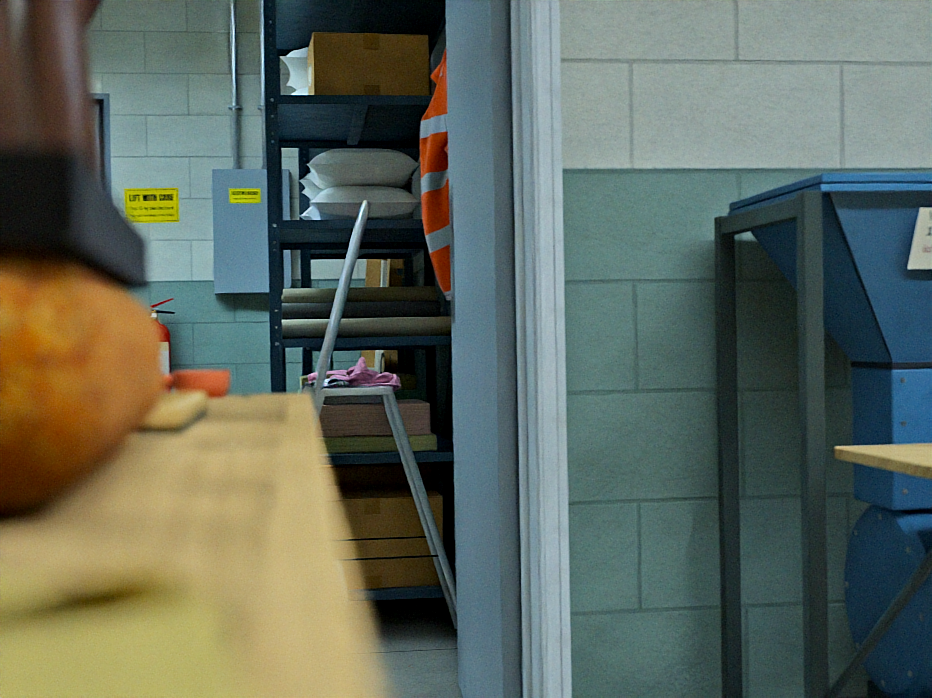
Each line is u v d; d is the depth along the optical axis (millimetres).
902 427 2105
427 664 3655
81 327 360
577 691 2402
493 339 2572
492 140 2533
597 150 2400
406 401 4225
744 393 2439
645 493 2416
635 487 2413
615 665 2410
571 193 2395
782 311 2447
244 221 6319
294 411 939
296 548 317
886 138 2472
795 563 2454
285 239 4703
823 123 2455
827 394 2460
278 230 3962
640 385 2413
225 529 351
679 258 2421
